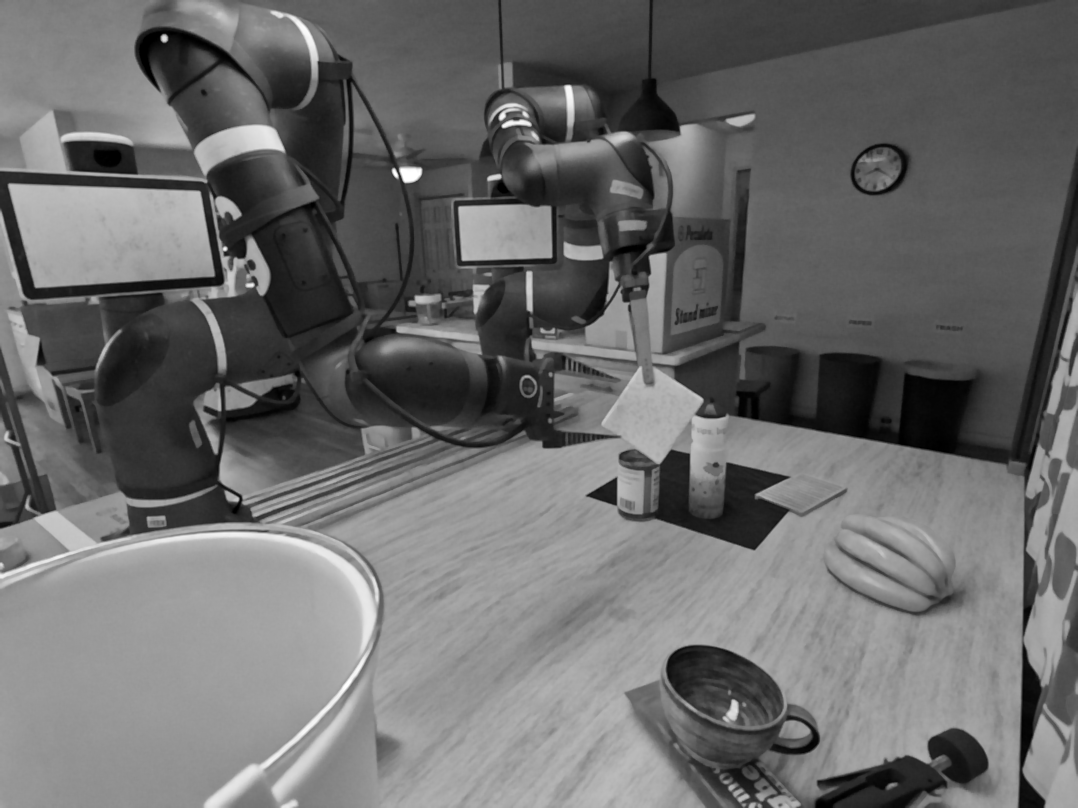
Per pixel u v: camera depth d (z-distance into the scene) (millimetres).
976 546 896
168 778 452
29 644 381
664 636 716
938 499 1060
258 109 581
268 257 587
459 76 3871
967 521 975
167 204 806
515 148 813
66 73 3472
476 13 2825
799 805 465
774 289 4013
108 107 4304
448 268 8719
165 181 800
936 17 3000
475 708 613
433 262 8908
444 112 4894
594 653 690
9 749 373
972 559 861
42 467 3539
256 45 587
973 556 869
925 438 3296
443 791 519
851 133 3492
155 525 843
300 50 637
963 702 597
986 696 603
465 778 531
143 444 797
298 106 687
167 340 741
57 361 4286
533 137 867
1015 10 2890
